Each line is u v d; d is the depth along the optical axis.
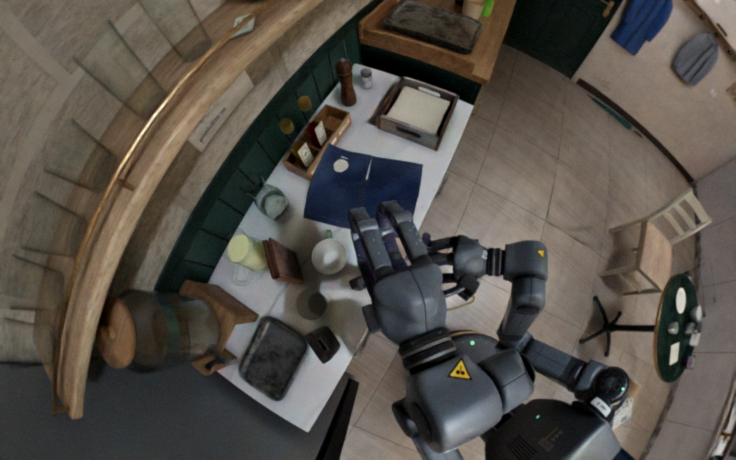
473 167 1.757
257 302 0.703
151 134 0.252
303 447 0.560
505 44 2.138
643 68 1.248
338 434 0.710
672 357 0.628
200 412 0.471
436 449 0.189
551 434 0.403
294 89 0.699
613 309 1.407
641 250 1.096
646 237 1.094
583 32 1.449
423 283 0.250
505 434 0.529
